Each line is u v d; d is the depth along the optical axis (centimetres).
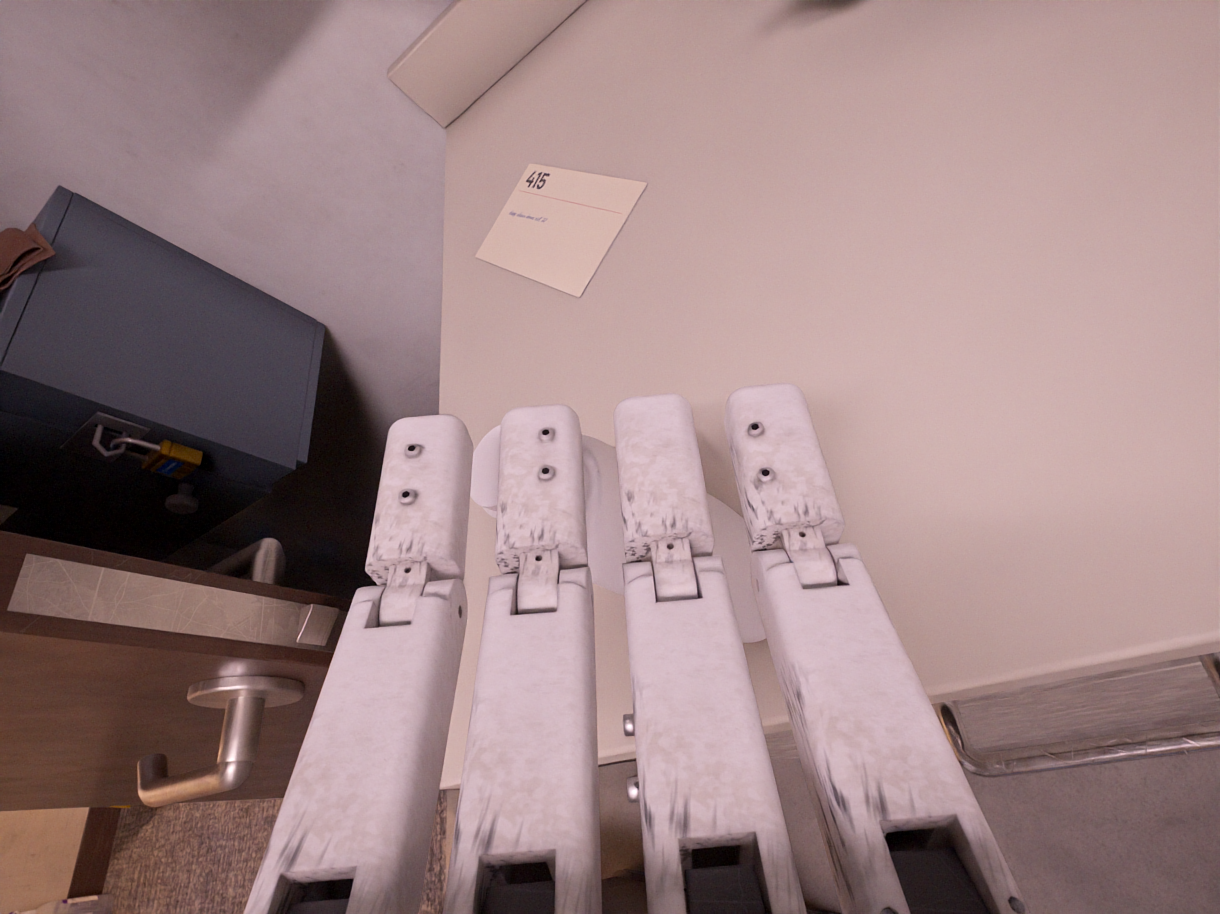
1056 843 88.7
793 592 8.9
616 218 38.1
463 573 10.5
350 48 51.6
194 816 220.0
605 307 36.2
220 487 68.8
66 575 30.5
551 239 41.3
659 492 10.2
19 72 50.5
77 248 57.8
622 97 42.1
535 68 50.5
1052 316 22.2
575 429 11.3
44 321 53.5
